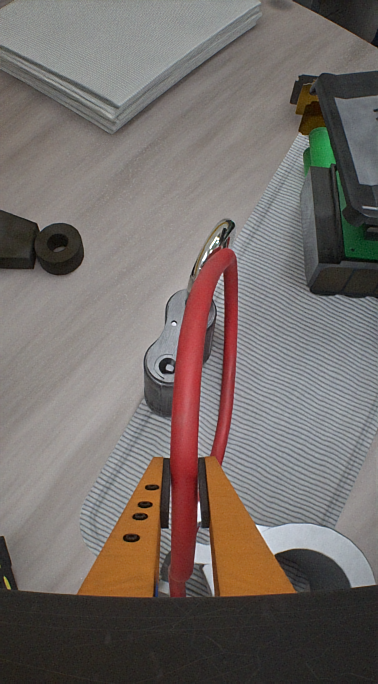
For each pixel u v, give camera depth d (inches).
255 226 14.92
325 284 13.72
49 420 12.85
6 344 13.45
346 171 9.21
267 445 12.82
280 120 16.57
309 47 18.05
